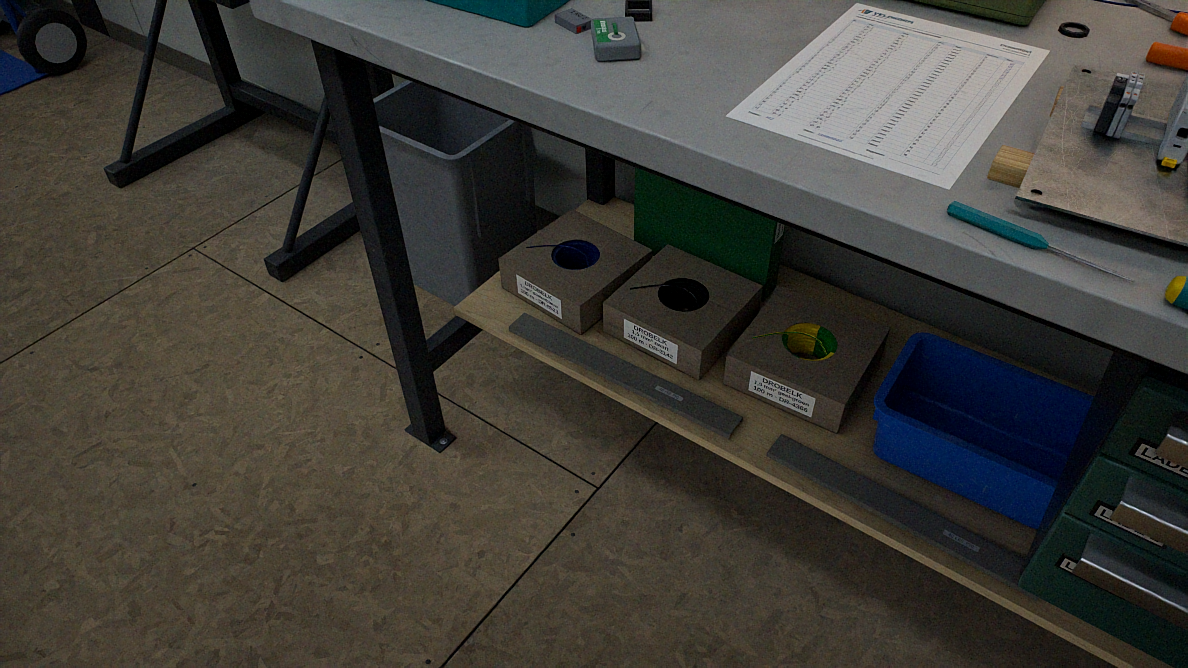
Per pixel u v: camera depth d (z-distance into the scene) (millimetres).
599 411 1700
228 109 2474
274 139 2447
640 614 1390
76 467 1622
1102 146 715
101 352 1841
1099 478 755
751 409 1398
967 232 668
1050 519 861
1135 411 696
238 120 2487
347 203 2218
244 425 1689
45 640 1374
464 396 1734
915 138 765
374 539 1499
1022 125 779
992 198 699
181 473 1608
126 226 2163
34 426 1696
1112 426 740
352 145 1188
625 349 1501
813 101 815
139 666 1341
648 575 1440
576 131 837
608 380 1449
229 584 1441
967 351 1317
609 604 1404
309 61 2304
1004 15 915
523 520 1522
